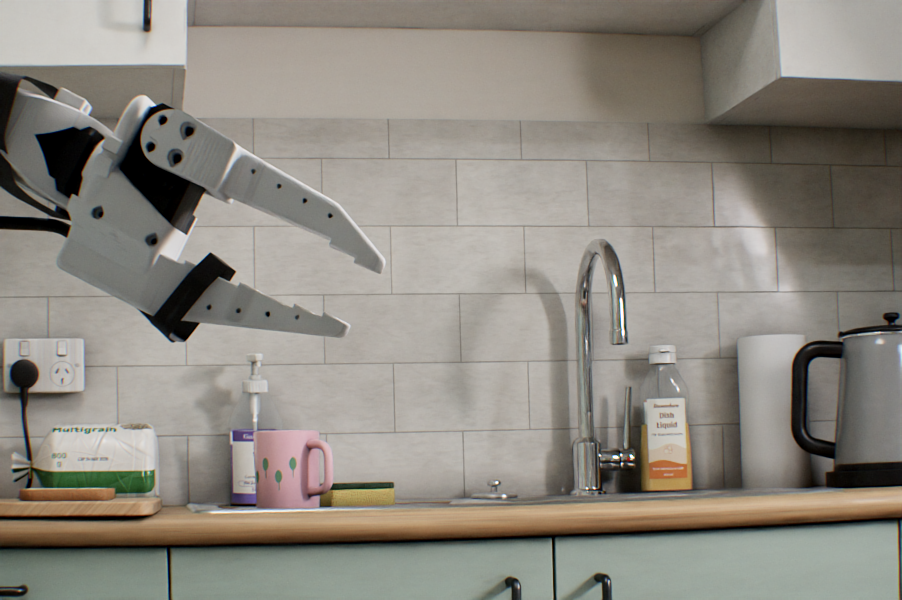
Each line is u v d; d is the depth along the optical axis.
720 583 1.912
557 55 2.554
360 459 2.426
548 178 2.522
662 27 2.536
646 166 2.552
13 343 2.325
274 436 2.021
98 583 1.787
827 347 2.328
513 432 2.470
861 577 1.944
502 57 2.538
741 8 2.408
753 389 2.444
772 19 2.291
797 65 2.269
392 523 1.832
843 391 2.302
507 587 1.867
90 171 0.565
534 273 2.502
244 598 1.814
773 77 2.288
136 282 0.558
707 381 2.532
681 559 1.907
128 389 2.377
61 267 0.560
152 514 1.798
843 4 2.293
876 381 2.260
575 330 2.460
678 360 2.528
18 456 2.257
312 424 2.419
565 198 2.523
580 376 2.446
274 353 2.420
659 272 2.537
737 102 2.435
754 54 2.360
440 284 2.475
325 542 1.856
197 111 2.446
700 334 2.538
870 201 2.614
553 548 1.889
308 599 1.827
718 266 2.555
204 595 1.807
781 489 2.226
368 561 1.843
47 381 2.328
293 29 2.485
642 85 2.574
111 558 1.793
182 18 2.124
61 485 2.207
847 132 2.620
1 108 0.546
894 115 2.525
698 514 1.895
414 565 1.852
